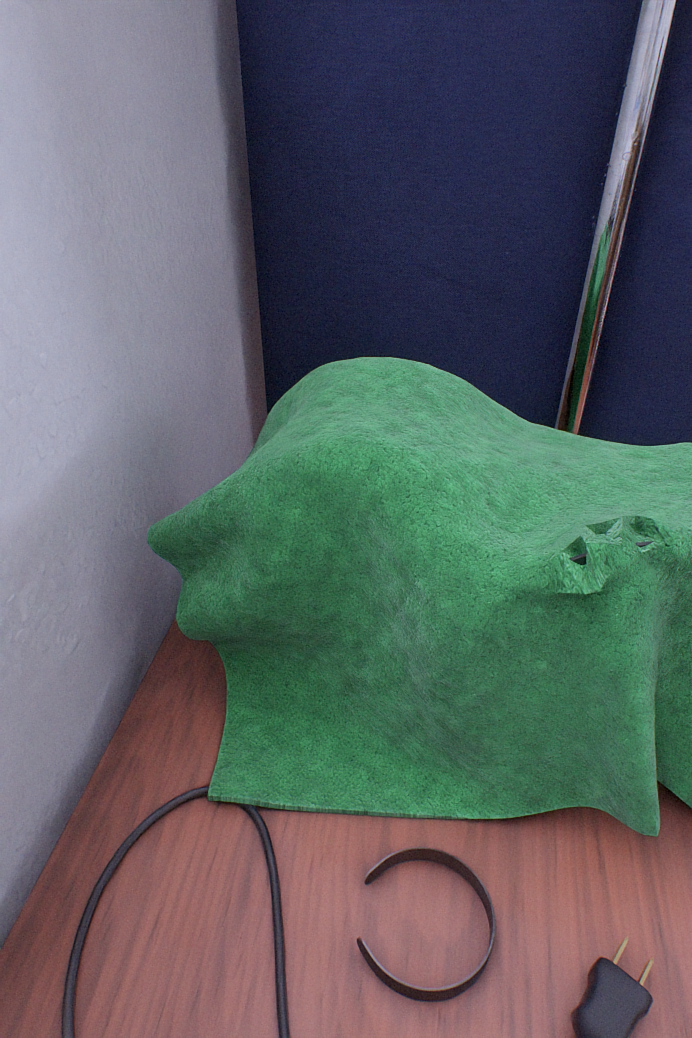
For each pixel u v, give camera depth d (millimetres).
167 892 362
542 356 591
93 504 424
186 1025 316
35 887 364
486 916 353
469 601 328
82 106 367
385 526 348
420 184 529
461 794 394
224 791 396
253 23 499
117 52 394
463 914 354
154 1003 323
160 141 457
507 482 358
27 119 325
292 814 396
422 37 475
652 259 527
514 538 337
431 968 334
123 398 446
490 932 344
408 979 331
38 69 329
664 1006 322
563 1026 316
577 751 358
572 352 554
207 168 537
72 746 432
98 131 384
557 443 411
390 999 324
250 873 370
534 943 343
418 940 344
